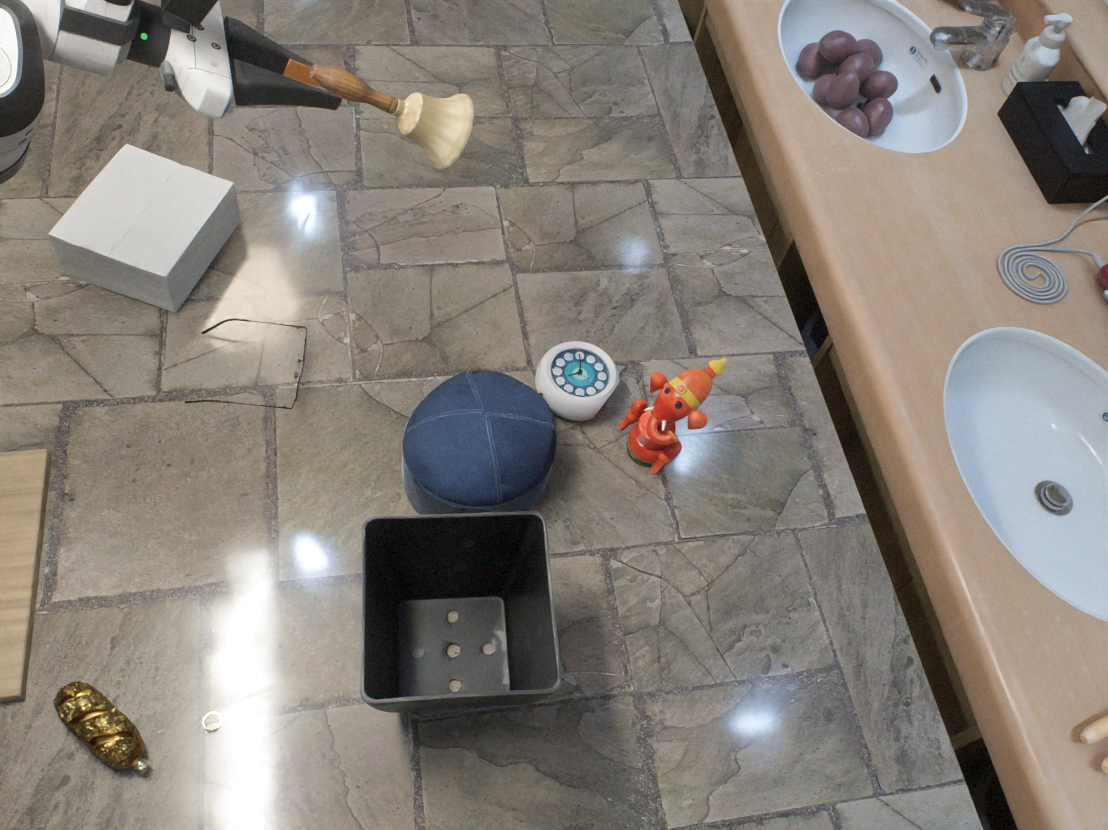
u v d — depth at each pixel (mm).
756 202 2332
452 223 1405
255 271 1314
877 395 1453
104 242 1209
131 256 1206
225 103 828
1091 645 1258
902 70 2005
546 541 975
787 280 1850
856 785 1053
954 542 1315
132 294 1257
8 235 1292
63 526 1091
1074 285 1603
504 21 1663
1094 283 1612
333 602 1085
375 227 1382
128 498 1119
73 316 1239
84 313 1243
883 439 1443
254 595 1078
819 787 1046
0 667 987
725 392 1308
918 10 1962
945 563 1313
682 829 1006
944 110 1902
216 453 1163
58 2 750
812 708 1092
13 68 715
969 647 1270
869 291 1537
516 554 1054
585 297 1364
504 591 1100
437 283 1343
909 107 1976
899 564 1814
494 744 1026
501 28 1652
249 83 848
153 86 1473
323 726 1013
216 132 1440
